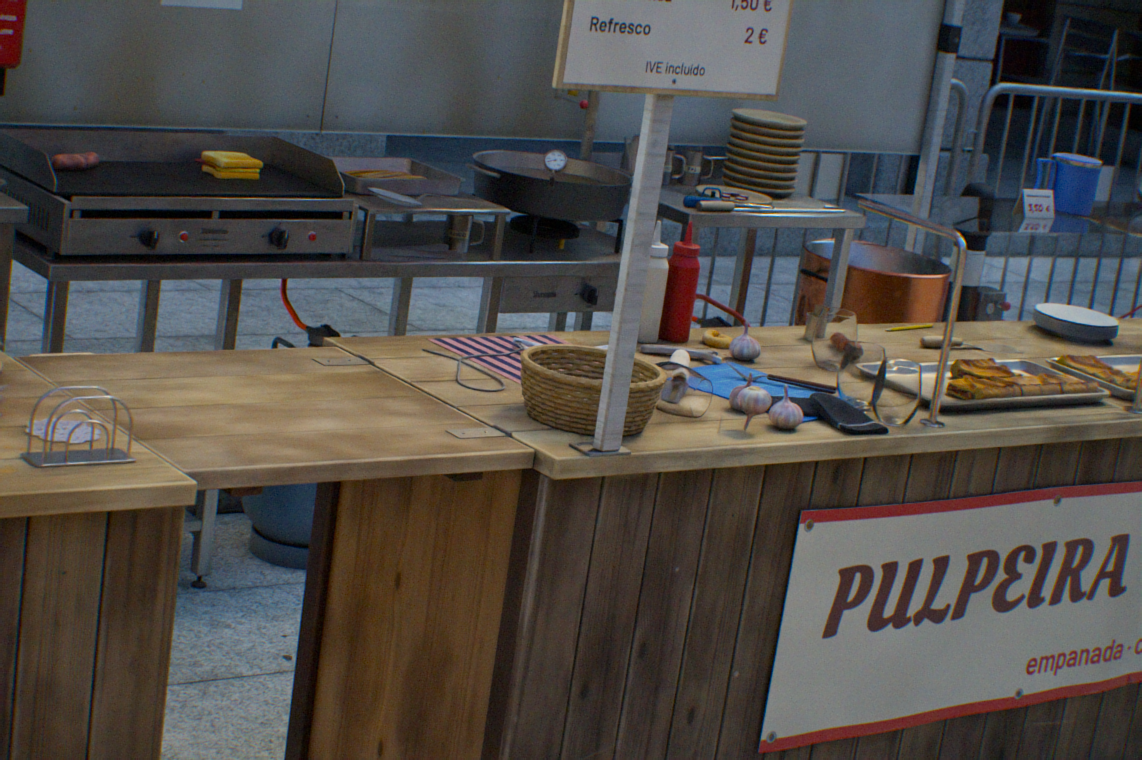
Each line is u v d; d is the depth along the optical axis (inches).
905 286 254.36
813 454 152.53
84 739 126.48
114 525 124.02
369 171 223.70
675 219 234.48
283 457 132.27
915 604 163.48
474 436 141.88
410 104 230.48
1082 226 167.91
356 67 225.65
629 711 150.25
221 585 212.98
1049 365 185.63
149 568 126.04
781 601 155.77
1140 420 172.24
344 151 349.92
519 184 225.25
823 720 161.16
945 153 426.08
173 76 214.26
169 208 199.08
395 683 155.78
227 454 131.23
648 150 137.52
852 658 161.19
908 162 420.49
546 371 144.93
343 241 210.46
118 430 132.18
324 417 141.27
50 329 195.31
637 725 151.03
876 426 156.78
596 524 144.32
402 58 228.46
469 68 233.43
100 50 209.15
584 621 145.81
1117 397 178.42
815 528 155.29
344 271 210.44
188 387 143.13
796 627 156.81
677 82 136.69
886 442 156.34
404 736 155.17
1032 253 315.46
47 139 207.43
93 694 126.18
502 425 145.12
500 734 145.57
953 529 163.80
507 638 144.66
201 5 213.89
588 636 146.36
